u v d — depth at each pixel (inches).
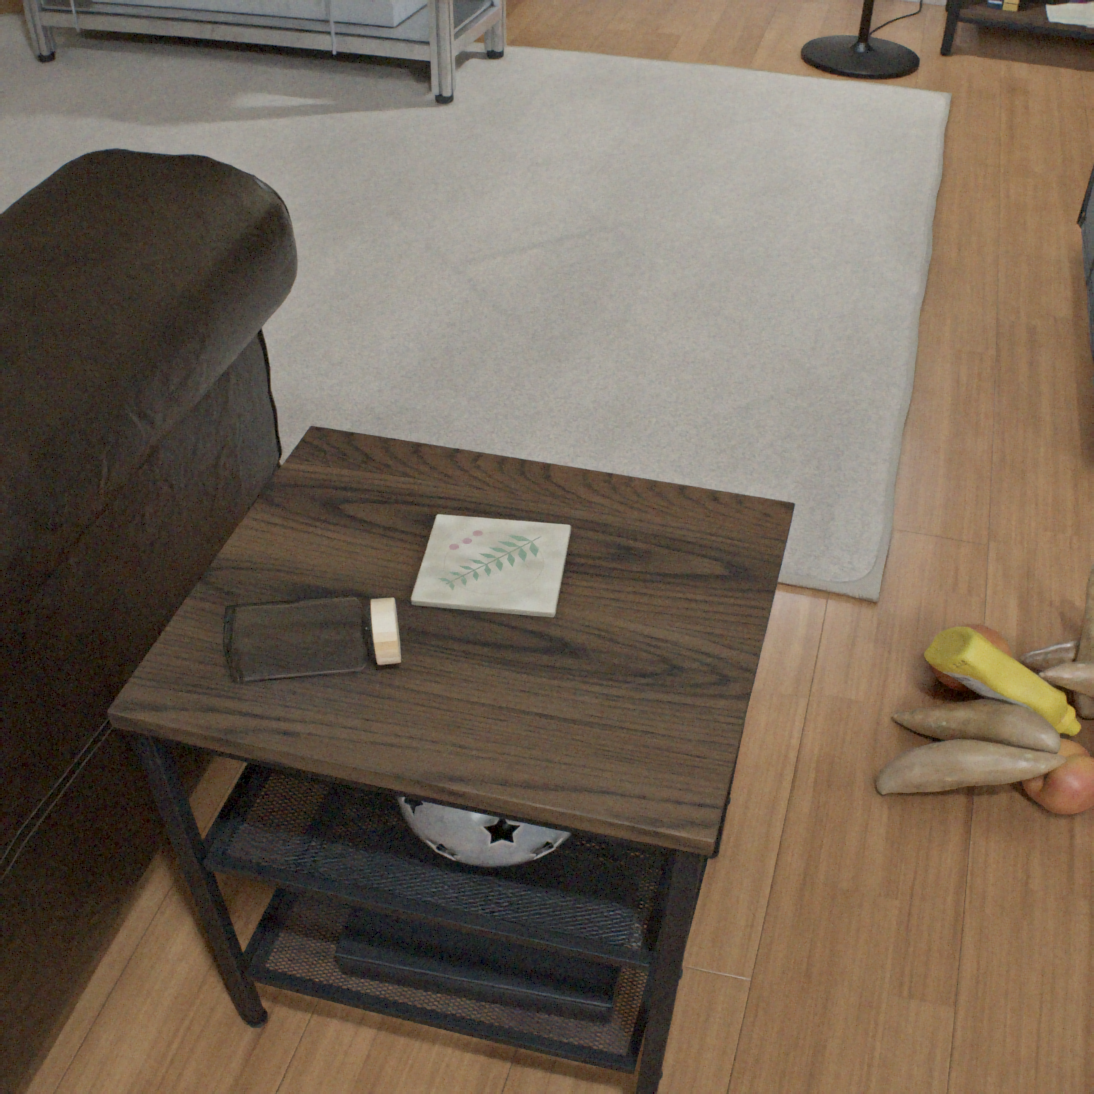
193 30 113.70
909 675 61.18
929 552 67.79
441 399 77.64
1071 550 67.96
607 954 36.67
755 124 108.81
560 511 39.76
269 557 38.14
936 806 55.37
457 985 43.05
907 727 58.37
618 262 90.28
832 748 57.84
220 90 114.78
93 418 36.78
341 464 41.49
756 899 51.90
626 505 39.98
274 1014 47.92
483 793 31.70
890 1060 46.52
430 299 86.40
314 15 111.80
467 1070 46.31
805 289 87.69
